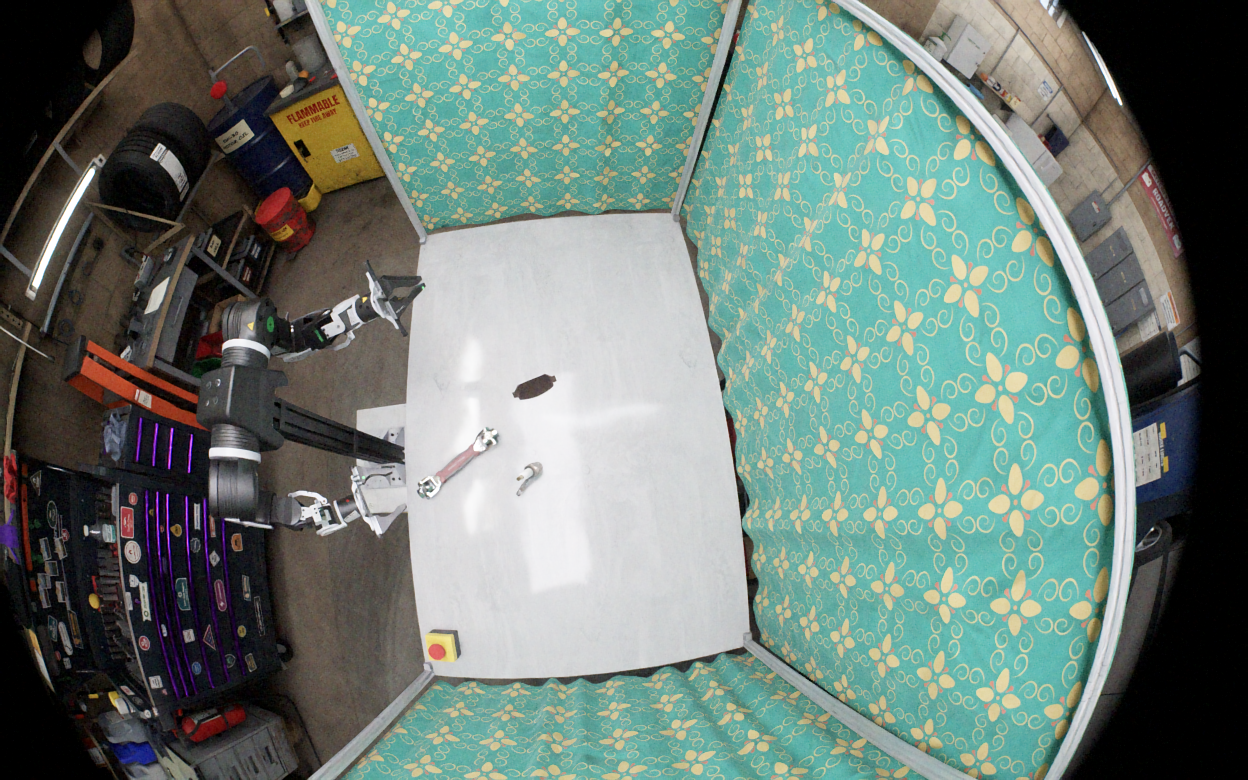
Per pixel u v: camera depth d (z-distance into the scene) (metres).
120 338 0.811
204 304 1.508
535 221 1.087
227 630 0.886
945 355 0.280
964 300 0.244
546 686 0.715
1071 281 0.096
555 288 1.020
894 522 0.361
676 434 0.916
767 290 0.671
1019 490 0.178
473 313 0.997
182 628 0.642
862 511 0.434
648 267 1.045
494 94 0.661
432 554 0.825
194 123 0.739
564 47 0.561
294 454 1.595
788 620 0.622
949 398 0.282
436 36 0.475
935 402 0.304
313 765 1.063
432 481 0.873
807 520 0.575
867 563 0.427
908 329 0.338
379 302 0.653
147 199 0.797
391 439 1.148
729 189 0.751
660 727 0.515
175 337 1.010
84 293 0.542
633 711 0.578
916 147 0.247
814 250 0.495
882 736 0.256
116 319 0.816
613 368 0.959
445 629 0.773
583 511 0.863
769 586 0.756
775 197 0.572
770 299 0.656
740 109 0.615
